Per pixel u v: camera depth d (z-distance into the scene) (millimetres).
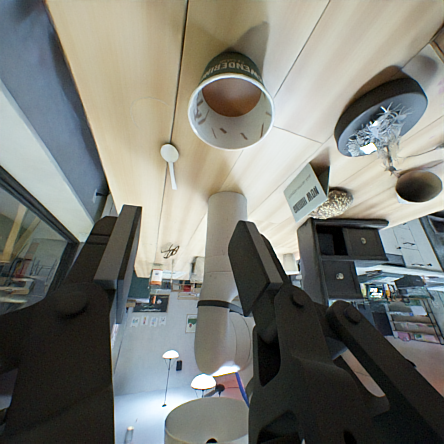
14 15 745
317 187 343
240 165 363
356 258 532
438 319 6057
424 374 6192
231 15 181
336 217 559
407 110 236
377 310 7126
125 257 57
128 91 242
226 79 222
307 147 322
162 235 699
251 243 82
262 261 75
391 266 2077
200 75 225
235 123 262
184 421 1372
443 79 232
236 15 181
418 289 3250
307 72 222
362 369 7803
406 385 53
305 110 263
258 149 327
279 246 808
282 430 52
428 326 6047
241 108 254
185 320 7034
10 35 739
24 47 803
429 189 383
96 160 1643
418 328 6354
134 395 5733
